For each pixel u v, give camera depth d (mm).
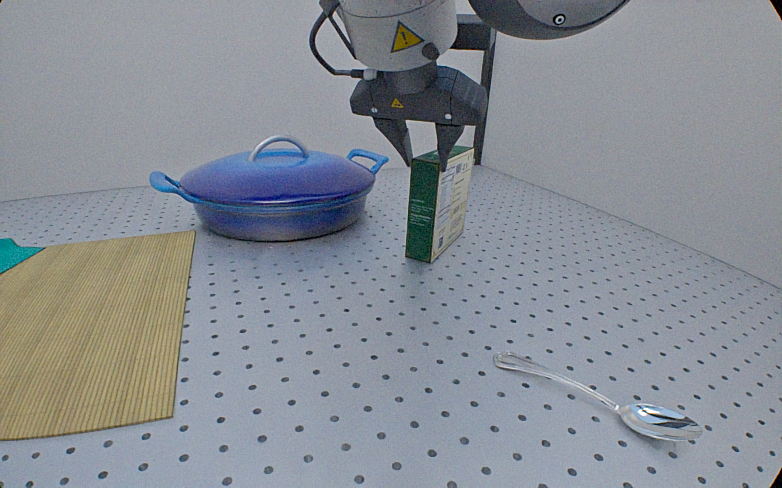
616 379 309
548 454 244
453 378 308
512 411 278
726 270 507
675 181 587
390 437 255
